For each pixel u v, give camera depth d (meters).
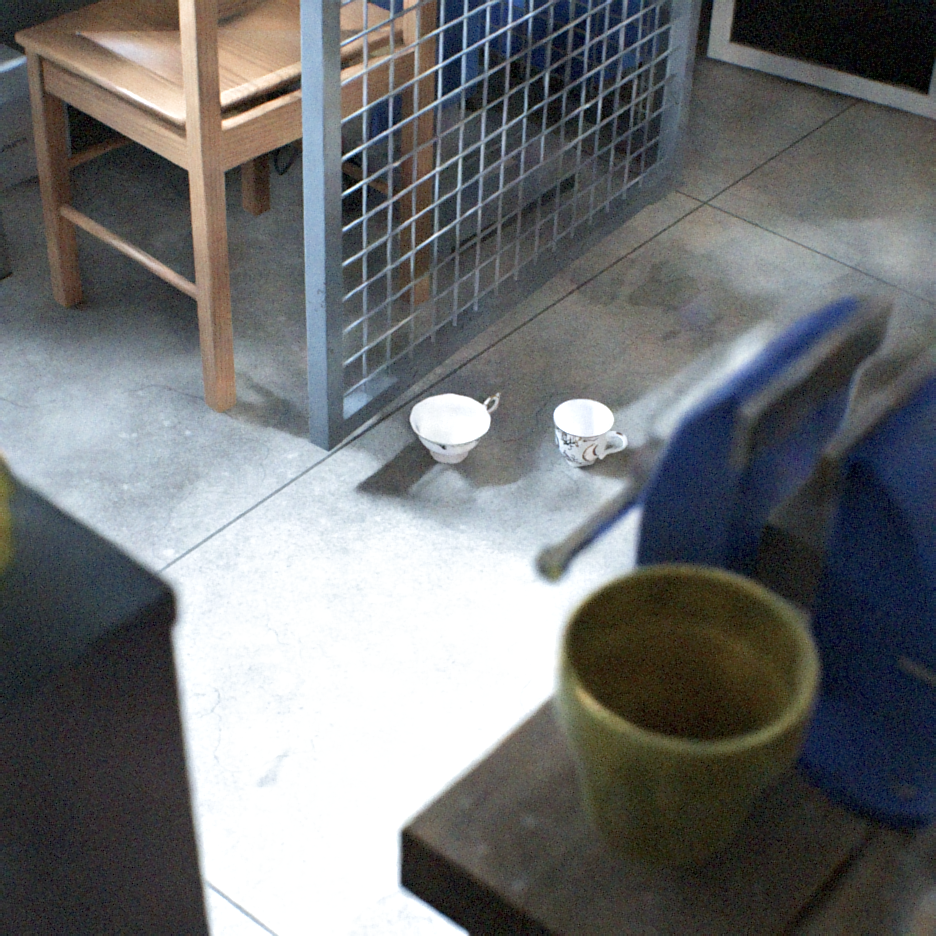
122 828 0.652
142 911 0.691
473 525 2.234
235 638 2.061
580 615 0.689
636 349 2.548
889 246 2.805
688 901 0.696
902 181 2.977
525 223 2.811
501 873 0.705
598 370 2.504
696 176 2.954
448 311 2.607
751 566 0.764
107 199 2.834
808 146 3.059
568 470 2.326
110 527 2.206
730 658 0.719
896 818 0.723
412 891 0.744
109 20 2.352
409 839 0.722
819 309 2.650
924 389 0.696
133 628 0.603
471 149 2.250
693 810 0.668
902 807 0.720
